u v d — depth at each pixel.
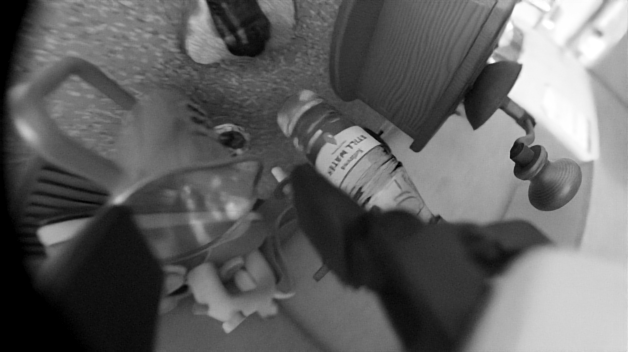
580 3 0.663
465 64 0.140
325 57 0.179
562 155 0.579
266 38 0.088
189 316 0.160
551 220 0.292
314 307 0.389
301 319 0.369
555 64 0.882
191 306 0.180
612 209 0.198
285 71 0.150
